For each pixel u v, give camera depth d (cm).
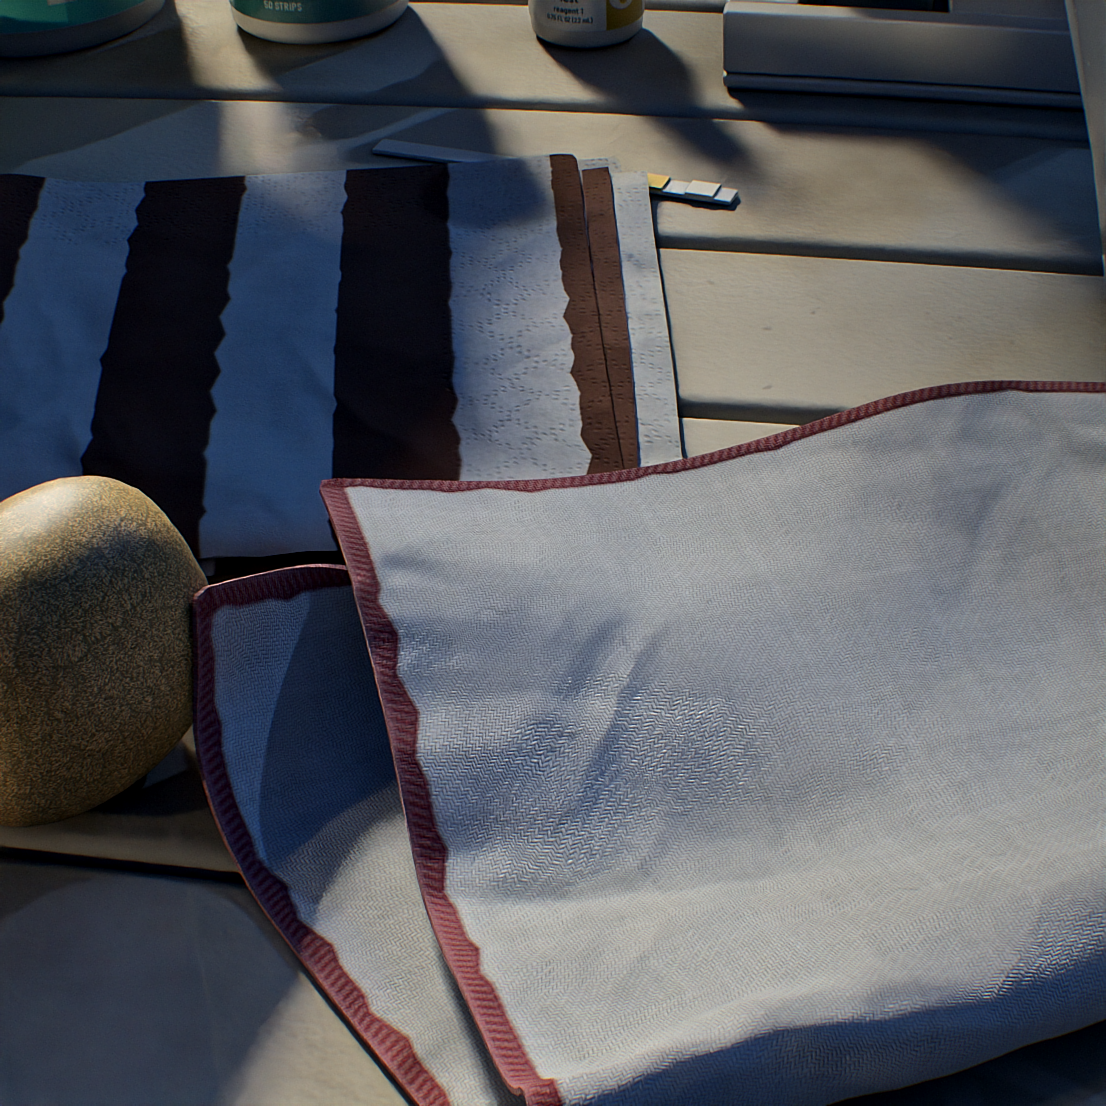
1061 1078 28.1
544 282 44.5
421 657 32.4
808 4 55.5
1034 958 27.5
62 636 30.1
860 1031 26.4
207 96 53.8
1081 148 49.8
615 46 55.0
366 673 34.3
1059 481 36.2
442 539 34.6
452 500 35.8
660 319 43.6
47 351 42.9
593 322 43.1
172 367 42.3
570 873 31.0
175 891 31.5
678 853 31.4
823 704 33.0
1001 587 34.8
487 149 50.4
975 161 49.3
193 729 31.9
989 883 28.9
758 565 35.1
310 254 45.7
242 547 37.3
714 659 33.4
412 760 31.4
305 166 50.1
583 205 47.3
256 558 37.6
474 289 44.3
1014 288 44.7
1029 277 45.0
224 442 40.1
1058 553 35.2
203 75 54.5
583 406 40.7
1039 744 32.3
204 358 42.5
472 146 50.6
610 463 39.2
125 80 54.5
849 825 31.5
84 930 30.9
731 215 47.5
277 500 38.4
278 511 37.9
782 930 28.6
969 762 32.1
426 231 46.4
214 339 43.1
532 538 35.2
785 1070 26.3
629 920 29.8
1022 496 36.0
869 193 48.2
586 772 31.9
